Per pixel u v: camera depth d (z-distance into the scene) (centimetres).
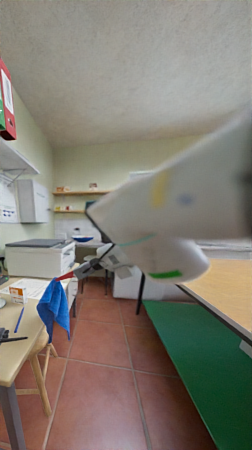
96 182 193.3
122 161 180.9
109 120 139.6
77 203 205.8
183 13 69.4
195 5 66.9
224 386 64.0
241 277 73.9
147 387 78.6
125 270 32.3
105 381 81.5
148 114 131.8
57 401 72.2
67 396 74.2
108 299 173.5
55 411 68.2
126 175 184.7
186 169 8.9
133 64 91.3
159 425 63.6
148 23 72.9
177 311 120.7
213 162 7.5
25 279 87.0
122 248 22.7
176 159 10.5
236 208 7.4
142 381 81.6
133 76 98.6
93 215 20.7
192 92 110.0
